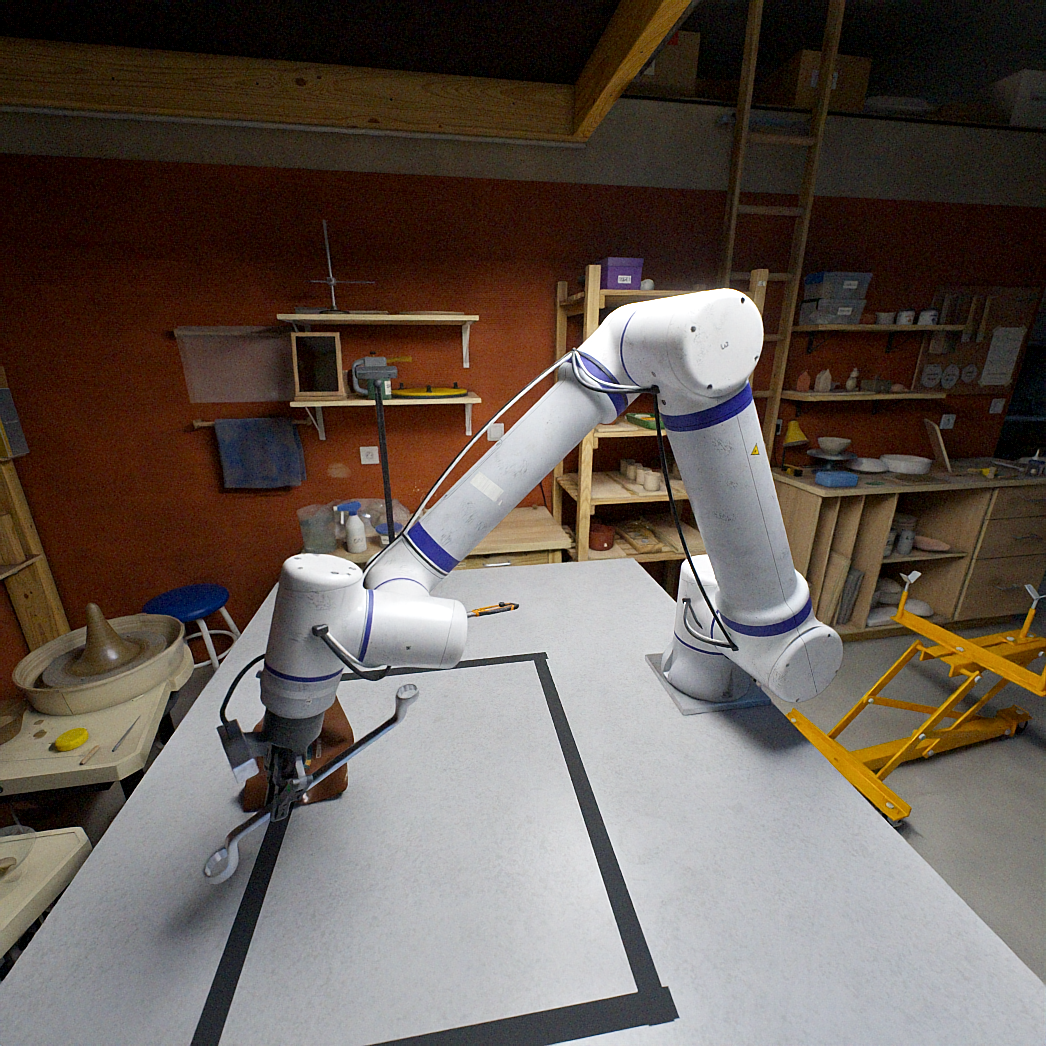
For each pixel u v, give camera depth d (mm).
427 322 2012
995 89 2444
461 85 1878
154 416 2119
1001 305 2628
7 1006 603
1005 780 1823
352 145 1940
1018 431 5902
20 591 2191
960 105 2347
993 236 2514
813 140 2113
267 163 1912
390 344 2188
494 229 2116
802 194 2201
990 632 2778
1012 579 2663
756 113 2149
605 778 920
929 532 2786
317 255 2034
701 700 1098
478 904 711
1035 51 3061
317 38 1648
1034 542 2604
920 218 2419
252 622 1460
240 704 1119
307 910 705
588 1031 578
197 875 753
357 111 1849
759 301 1906
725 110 2124
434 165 2007
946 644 1813
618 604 1553
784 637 859
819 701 2239
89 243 1893
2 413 1867
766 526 775
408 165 1992
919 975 628
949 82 3411
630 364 739
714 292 615
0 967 988
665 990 614
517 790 896
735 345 640
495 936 672
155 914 701
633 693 1149
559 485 2486
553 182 2097
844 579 2514
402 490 2405
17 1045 568
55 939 671
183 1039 573
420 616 665
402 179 2001
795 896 720
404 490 2407
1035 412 5333
